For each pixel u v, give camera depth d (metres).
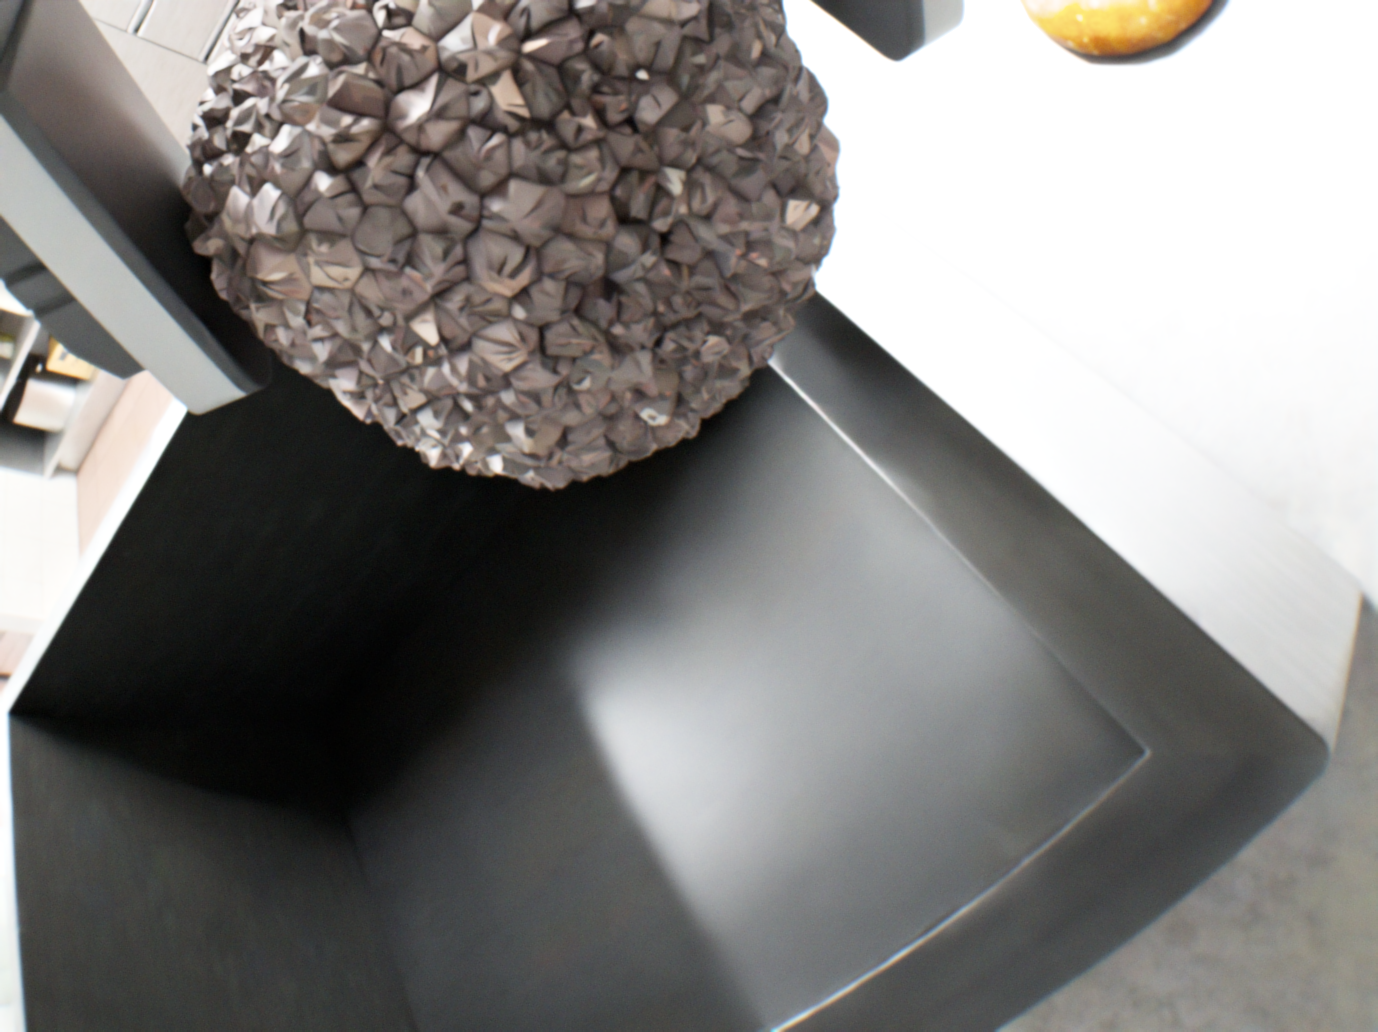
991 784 0.118
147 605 0.233
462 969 0.185
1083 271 0.162
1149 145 0.158
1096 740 0.107
